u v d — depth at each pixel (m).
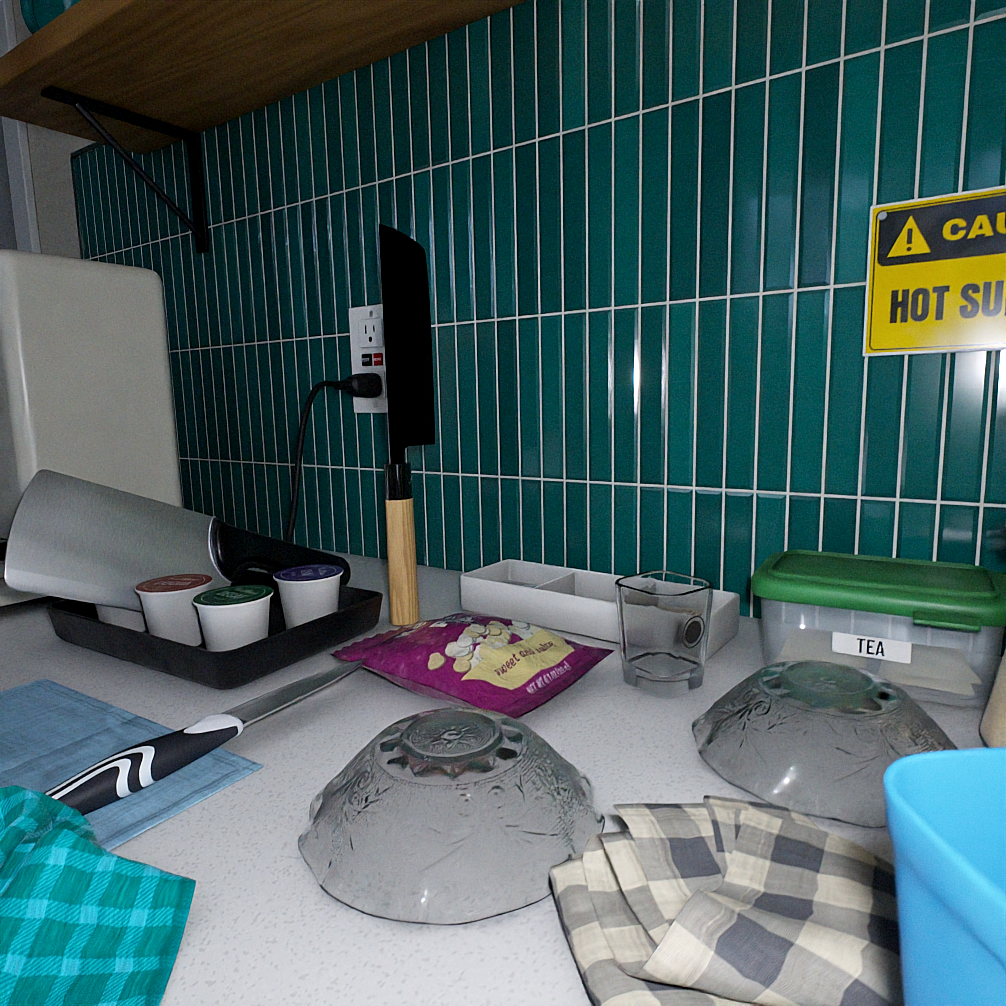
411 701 0.410
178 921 0.232
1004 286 0.432
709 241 0.534
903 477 0.482
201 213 0.880
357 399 0.766
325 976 0.215
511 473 0.668
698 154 0.532
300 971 0.217
